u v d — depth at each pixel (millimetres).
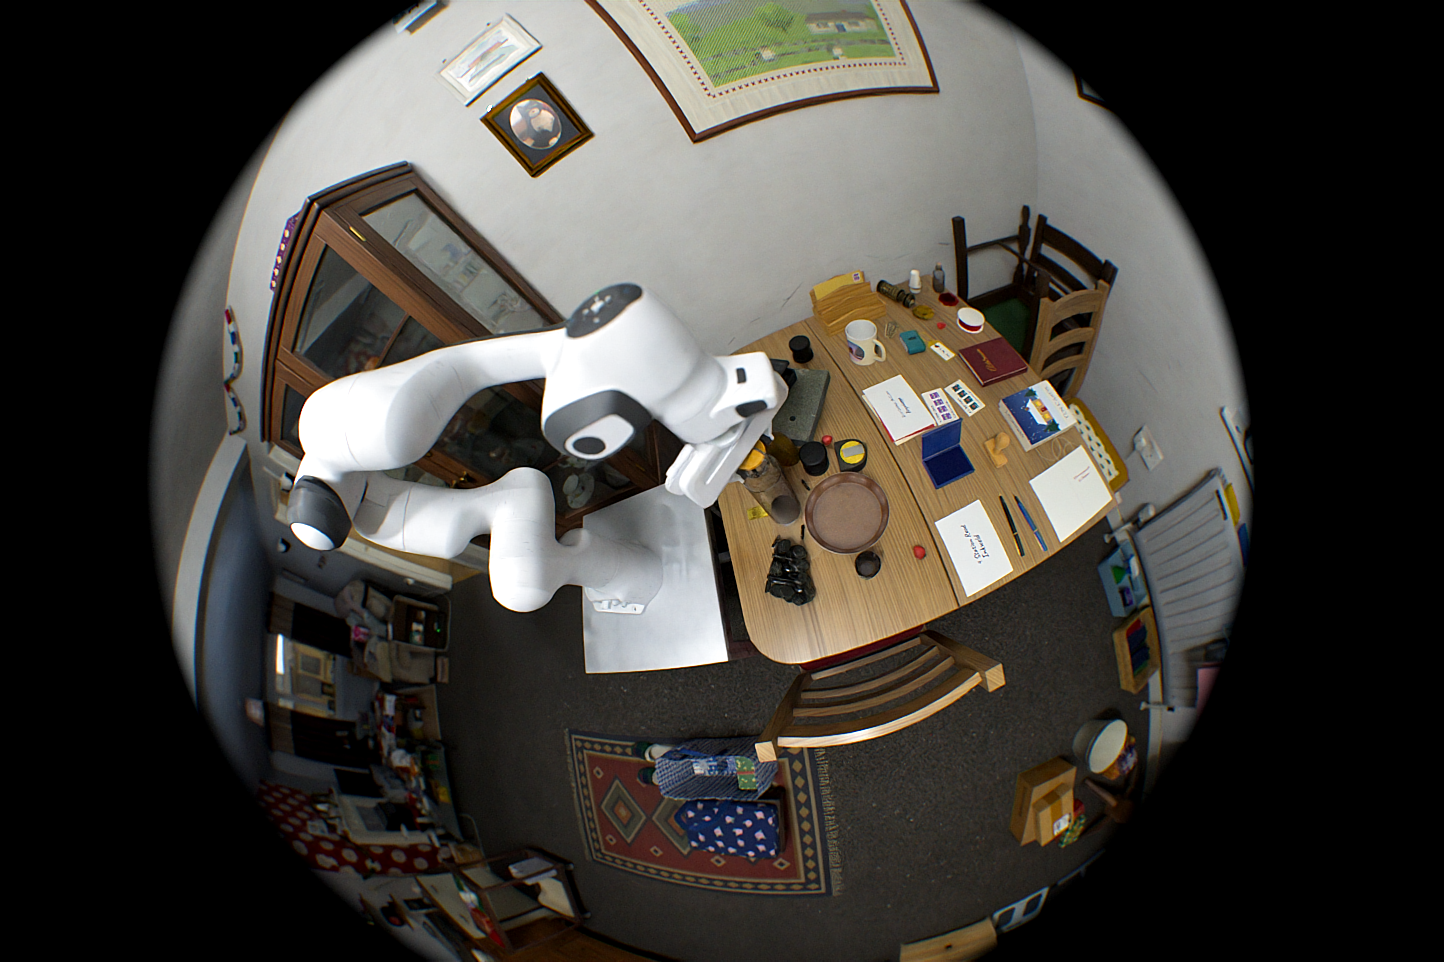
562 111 342
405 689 2485
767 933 436
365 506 297
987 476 506
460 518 389
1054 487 410
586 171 493
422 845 898
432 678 2259
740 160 522
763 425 424
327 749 1370
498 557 411
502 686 1790
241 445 494
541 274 689
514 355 314
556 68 244
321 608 2618
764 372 311
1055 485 410
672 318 245
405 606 2089
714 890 692
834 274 819
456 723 1851
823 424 742
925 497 561
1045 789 296
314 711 2611
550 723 1502
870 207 624
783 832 708
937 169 478
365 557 1860
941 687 348
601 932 559
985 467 514
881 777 776
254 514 921
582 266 702
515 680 1761
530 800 1277
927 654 517
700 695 1263
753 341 1013
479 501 421
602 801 1145
